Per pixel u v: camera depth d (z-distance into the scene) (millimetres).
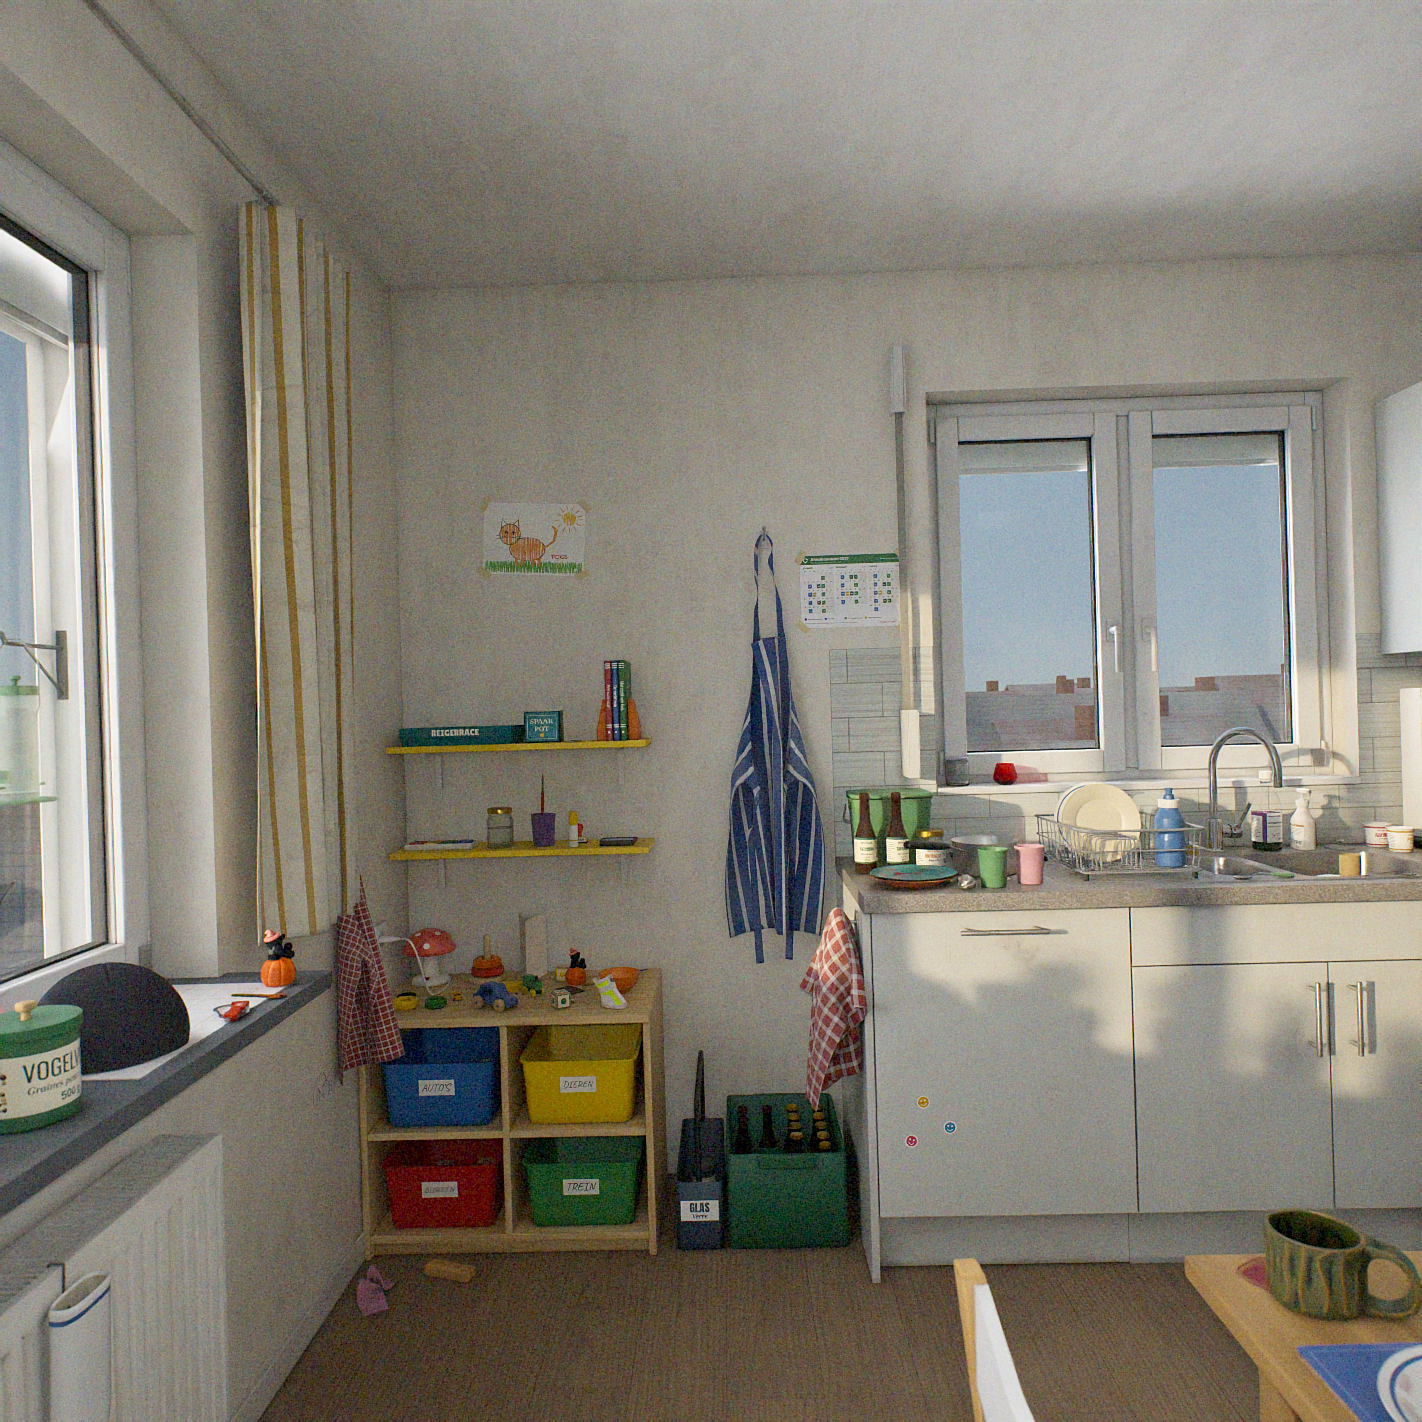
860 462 2934
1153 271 2917
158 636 1864
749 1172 2520
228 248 1984
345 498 2201
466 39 1871
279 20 1805
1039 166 2375
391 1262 2509
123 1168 1489
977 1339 890
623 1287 2371
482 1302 2327
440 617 2959
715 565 2943
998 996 2350
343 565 2196
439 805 2960
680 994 2948
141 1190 1416
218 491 1917
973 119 2175
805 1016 2941
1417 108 2183
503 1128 2514
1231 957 2340
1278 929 2338
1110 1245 2411
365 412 2723
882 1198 2357
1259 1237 2404
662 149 2256
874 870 2513
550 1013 2529
